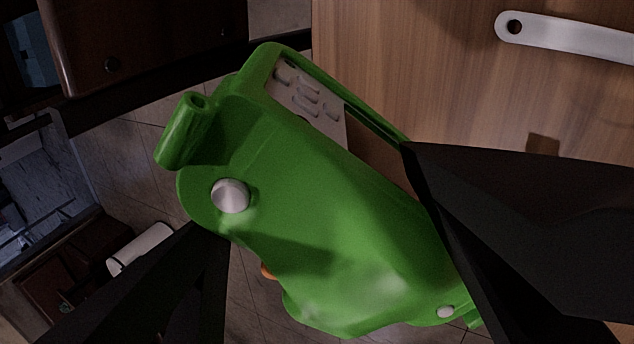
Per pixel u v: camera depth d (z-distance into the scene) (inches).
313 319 3.21
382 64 8.58
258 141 2.40
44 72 37.81
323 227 2.70
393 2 7.47
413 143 3.07
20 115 55.59
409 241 2.65
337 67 9.16
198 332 2.68
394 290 2.67
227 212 2.76
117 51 7.61
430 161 2.49
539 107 7.47
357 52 8.65
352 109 3.88
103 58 7.33
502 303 2.27
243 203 2.71
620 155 7.14
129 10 7.37
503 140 8.37
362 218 2.56
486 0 6.59
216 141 2.37
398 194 2.94
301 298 3.12
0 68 48.12
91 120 7.72
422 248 2.71
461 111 8.43
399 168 3.70
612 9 5.52
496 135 8.38
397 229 2.62
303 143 2.44
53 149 92.72
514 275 2.36
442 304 3.96
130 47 7.90
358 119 3.79
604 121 6.91
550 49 6.60
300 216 2.74
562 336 2.06
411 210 2.94
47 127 86.06
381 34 8.09
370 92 9.21
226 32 10.70
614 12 5.53
